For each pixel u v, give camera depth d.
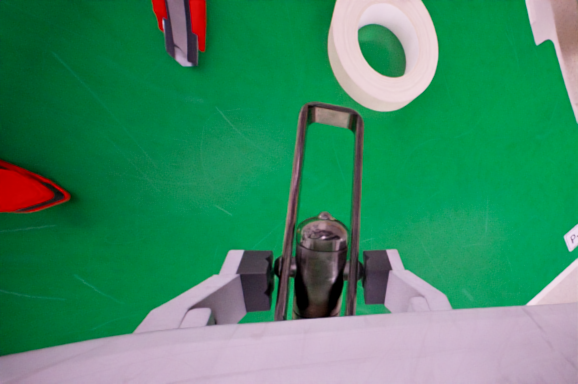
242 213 0.357
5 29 0.297
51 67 0.302
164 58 0.318
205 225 0.344
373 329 0.078
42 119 0.302
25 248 0.308
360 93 0.363
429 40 0.375
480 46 0.446
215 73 0.331
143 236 0.326
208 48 0.328
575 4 1.483
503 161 0.489
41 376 0.062
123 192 0.317
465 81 0.444
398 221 0.433
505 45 0.462
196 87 0.327
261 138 0.354
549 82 0.503
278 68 0.352
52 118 0.303
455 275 0.483
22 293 0.312
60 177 0.307
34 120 0.301
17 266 0.309
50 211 0.308
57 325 0.320
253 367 0.065
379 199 0.418
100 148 0.310
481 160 0.473
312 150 0.377
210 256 0.350
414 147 0.428
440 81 0.430
